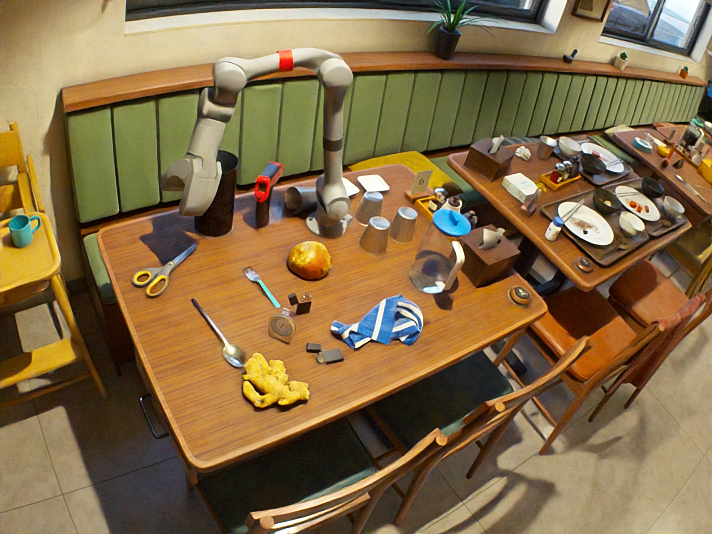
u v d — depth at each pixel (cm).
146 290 111.1
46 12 115.3
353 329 114.3
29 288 128.8
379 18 185.6
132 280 112.5
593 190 189.5
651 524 167.6
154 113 151.2
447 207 147.3
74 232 175.3
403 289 130.3
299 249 124.5
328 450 124.2
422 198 157.8
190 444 89.6
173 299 112.8
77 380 152.8
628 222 177.1
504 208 167.1
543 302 138.0
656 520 169.1
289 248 132.3
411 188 163.0
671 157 251.0
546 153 197.6
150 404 169.3
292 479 116.4
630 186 204.8
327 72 104.5
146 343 103.0
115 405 165.2
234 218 136.1
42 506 130.9
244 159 181.2
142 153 155.8
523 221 164.1
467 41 218.9
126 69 145.3
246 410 97.6
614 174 209.0
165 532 138.2
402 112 209.9
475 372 151.3
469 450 183.0
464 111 230.6
